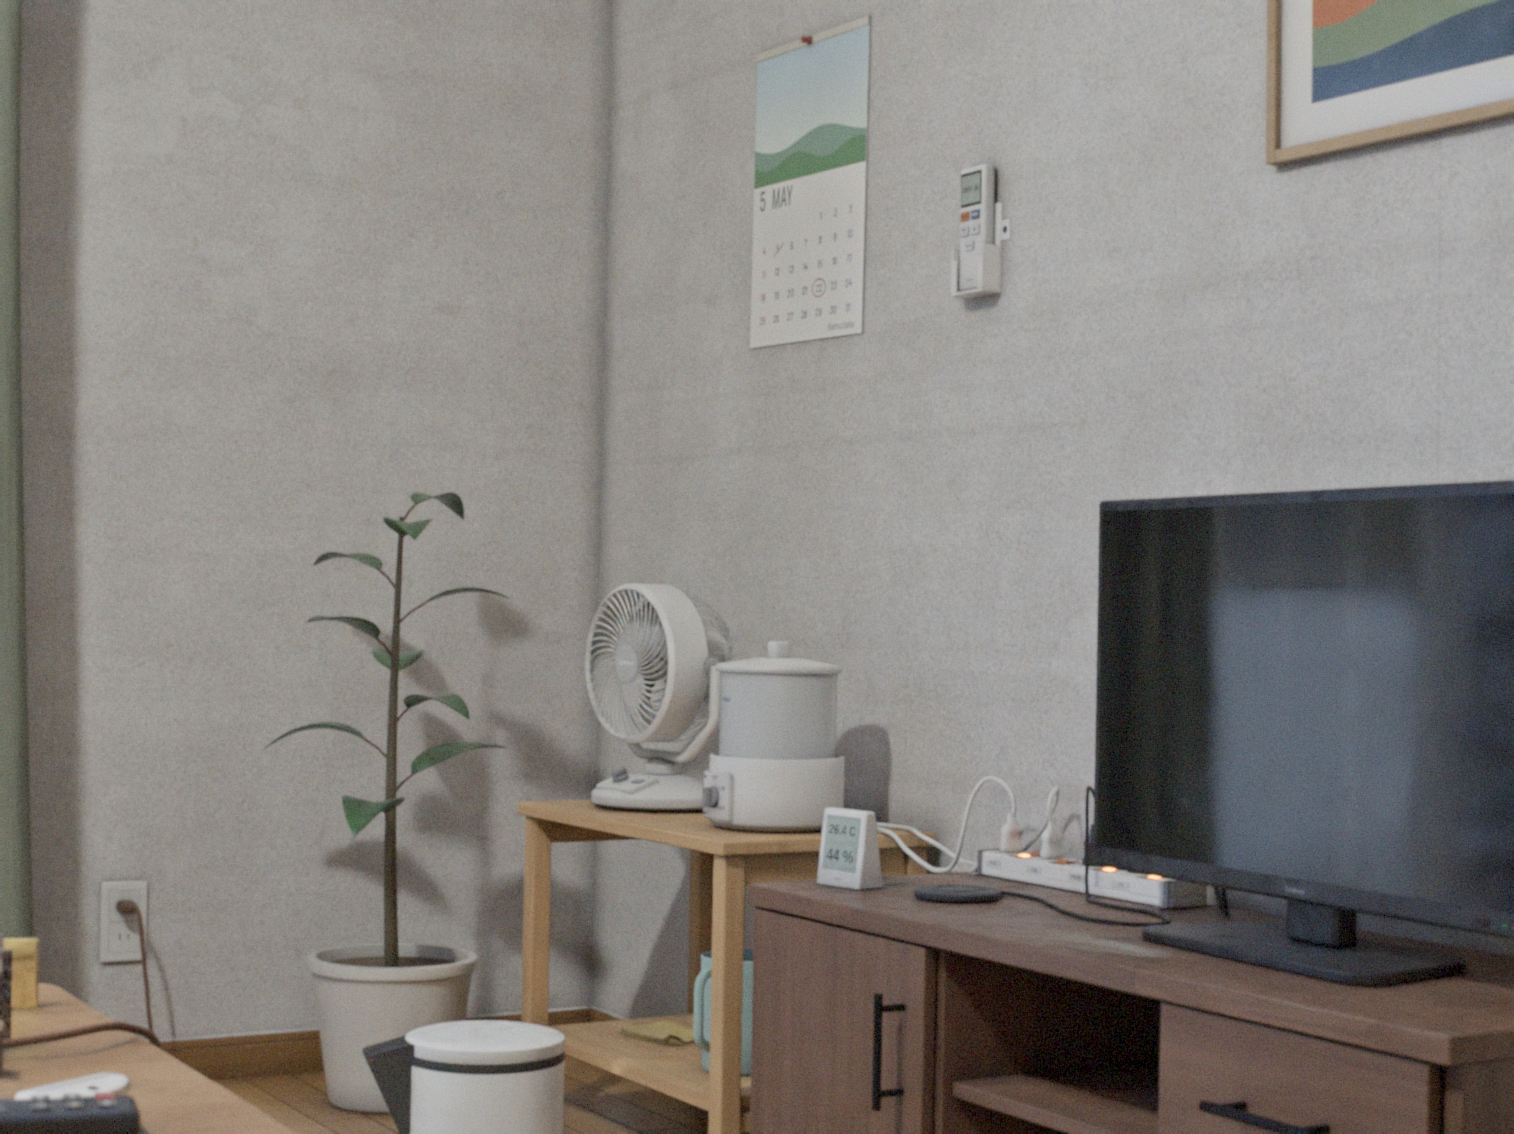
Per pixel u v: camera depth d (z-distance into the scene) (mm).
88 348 3400
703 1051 3009
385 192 3644
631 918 3714
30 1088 1538
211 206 3497
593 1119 3282
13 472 3111
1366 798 2057
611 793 3205
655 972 3641
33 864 3354
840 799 2976
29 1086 1545
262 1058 3523
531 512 3774
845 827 2623
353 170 3616
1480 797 1935
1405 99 2318
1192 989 1996
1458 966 2040
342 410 3605
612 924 3770
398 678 3652
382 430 3640
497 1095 2372
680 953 3573
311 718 3577
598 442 3838
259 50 3537
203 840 3487
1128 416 2689
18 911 3108
